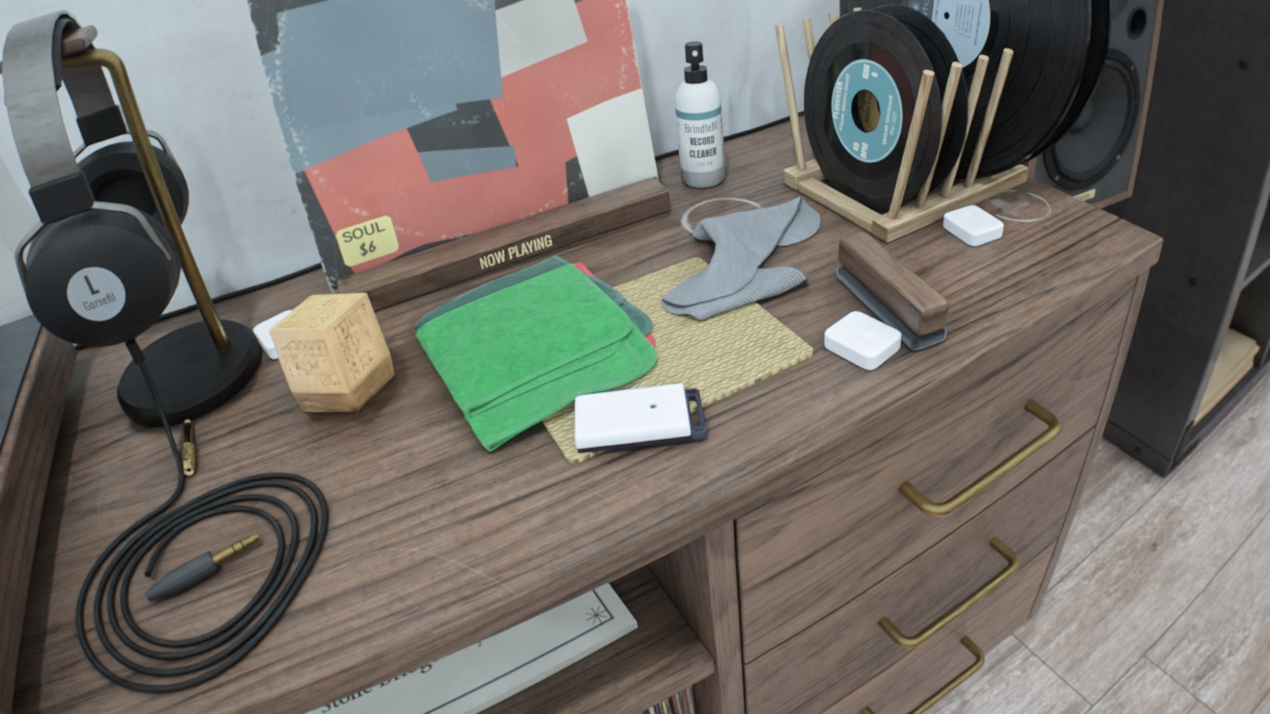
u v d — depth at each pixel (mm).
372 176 602
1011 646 990
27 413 403
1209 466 1222
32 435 400
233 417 486
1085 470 730
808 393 481
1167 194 1080
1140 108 852
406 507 414
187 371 509
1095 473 1256
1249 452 1232
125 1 544
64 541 380
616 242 667
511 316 541
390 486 429
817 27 936
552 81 661
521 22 634
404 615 349
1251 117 921
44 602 339
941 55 614
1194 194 1037
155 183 462
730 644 494
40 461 398
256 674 314
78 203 376
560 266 616
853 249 562
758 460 433
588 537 392
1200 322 1082
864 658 625
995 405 549
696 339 534
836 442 447
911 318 499
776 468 428
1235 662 888
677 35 841
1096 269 571
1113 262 577
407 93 601
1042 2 579
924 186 633
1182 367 1132
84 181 375
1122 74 809
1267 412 1311
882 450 486
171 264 422
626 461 440
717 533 431
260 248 688
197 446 460
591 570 381
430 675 484
